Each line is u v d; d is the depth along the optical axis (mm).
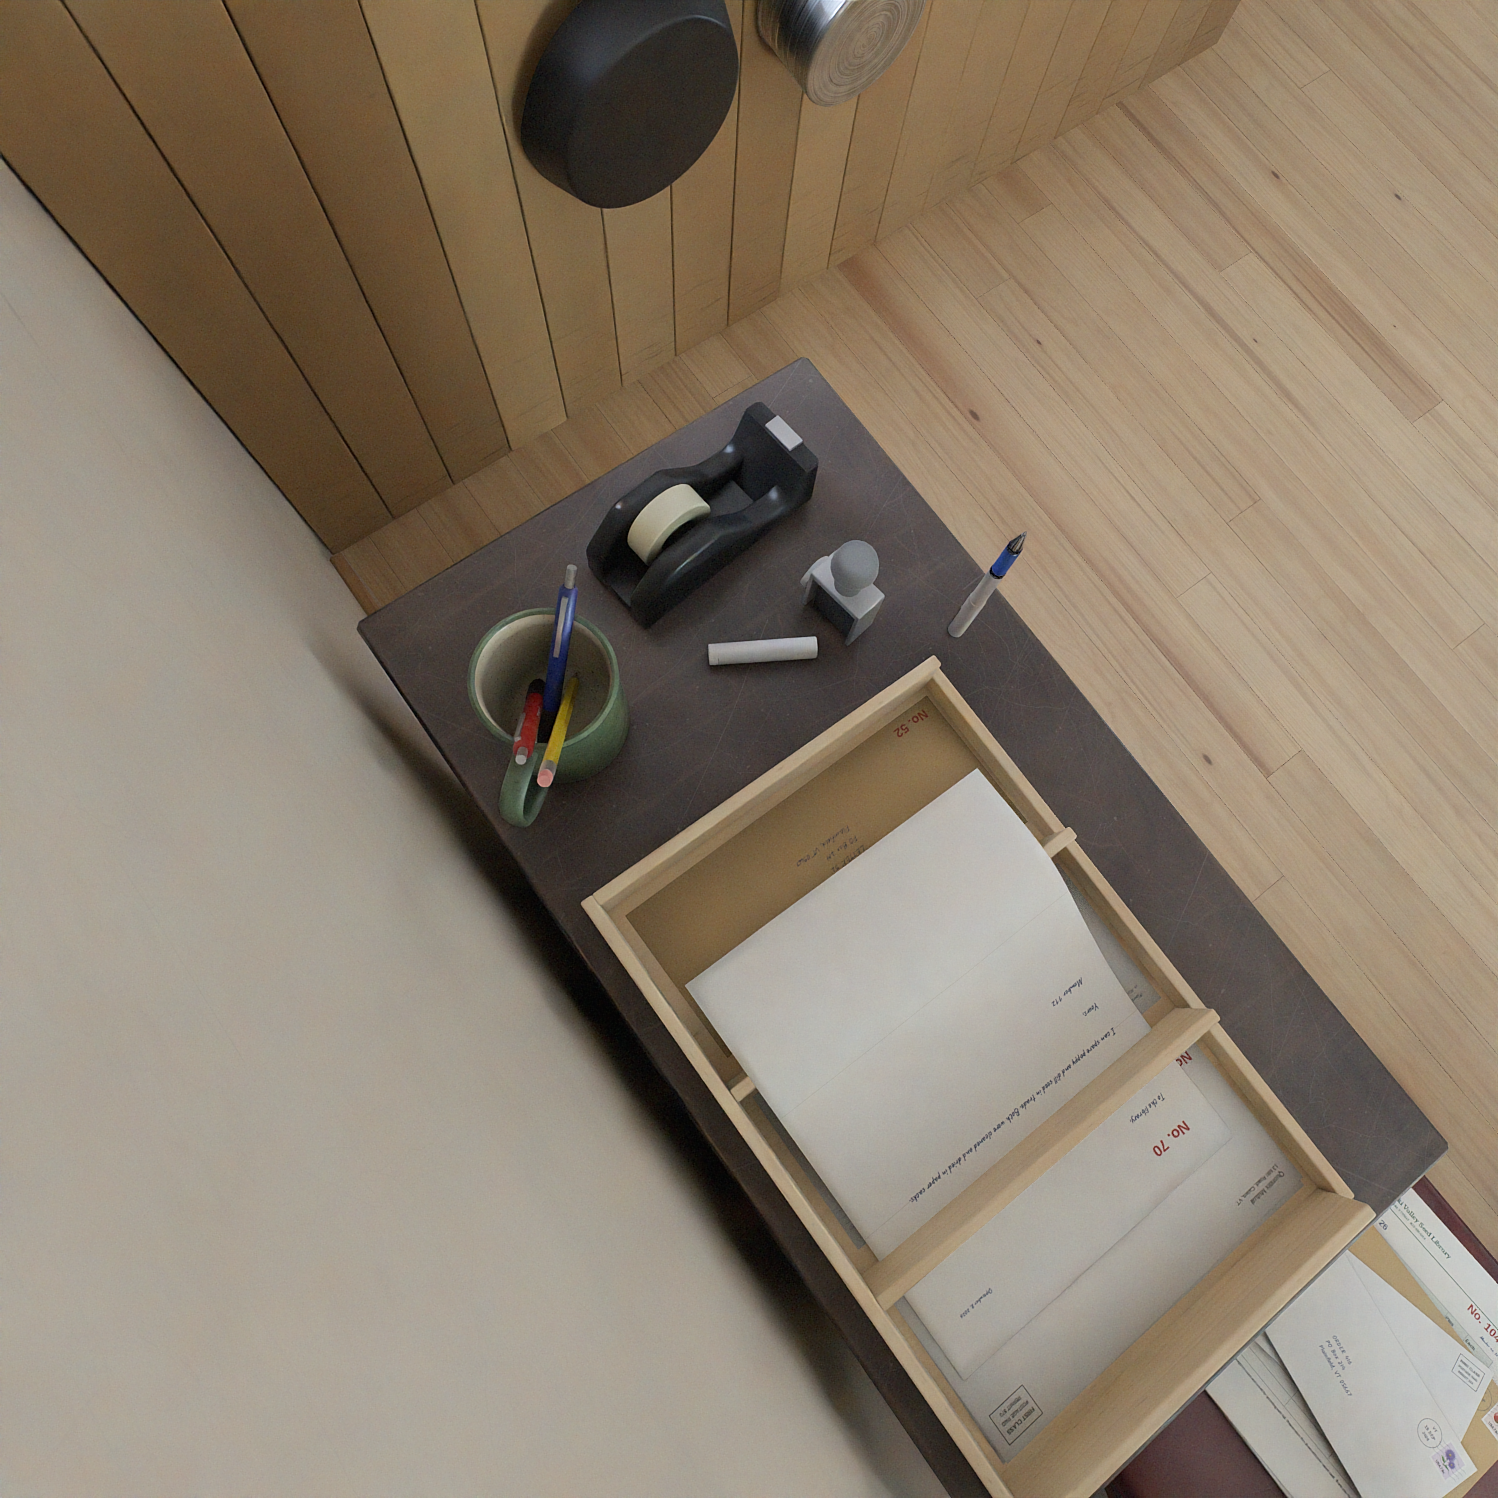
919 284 1678
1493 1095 1419
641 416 1574
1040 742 645
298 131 899
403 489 1444
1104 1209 568
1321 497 1640
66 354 458
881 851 567
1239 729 1526
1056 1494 499
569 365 1443
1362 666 1570
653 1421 240
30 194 810
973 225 1717
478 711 522
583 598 643
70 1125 115
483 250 1154
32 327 424
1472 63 1899
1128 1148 578
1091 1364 548
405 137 974
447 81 948
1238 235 1759
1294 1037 611
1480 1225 1373
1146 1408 511
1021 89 1574
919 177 1603
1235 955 621
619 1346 254
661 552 609
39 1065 117
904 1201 558
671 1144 641
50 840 153
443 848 555
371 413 1266
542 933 758
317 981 223
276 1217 143
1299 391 1688
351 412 1242
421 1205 195
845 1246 555
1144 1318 556
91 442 379
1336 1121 601
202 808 226
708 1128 571
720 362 1609
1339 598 1596
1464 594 1617
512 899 717
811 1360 583
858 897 558
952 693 620
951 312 1670
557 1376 202
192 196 889
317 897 266
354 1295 149
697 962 586
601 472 1544
